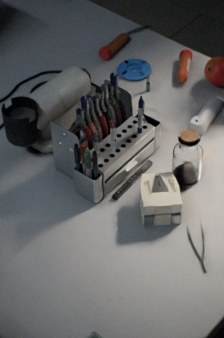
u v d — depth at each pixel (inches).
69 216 55.88
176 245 53.48
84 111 56.35
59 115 60.49
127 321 48.72
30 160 60.71
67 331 48.27
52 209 56.47
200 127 61.48
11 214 56.19
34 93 58.96
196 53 71.60
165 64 70.39
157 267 52.01
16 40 74.05
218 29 127.04
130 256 52.80
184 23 128.77
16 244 53.93
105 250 53.28
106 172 55.30
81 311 49.40
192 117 64.36
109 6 133.62
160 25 128.54
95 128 57.06
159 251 53.09
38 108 57.91
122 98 59.35
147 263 52.29
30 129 57.44
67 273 51.80
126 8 132.97
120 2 134.54
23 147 61.94
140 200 56.20
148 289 50.60
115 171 56.70
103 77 69.10
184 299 49.93
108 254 52.99
